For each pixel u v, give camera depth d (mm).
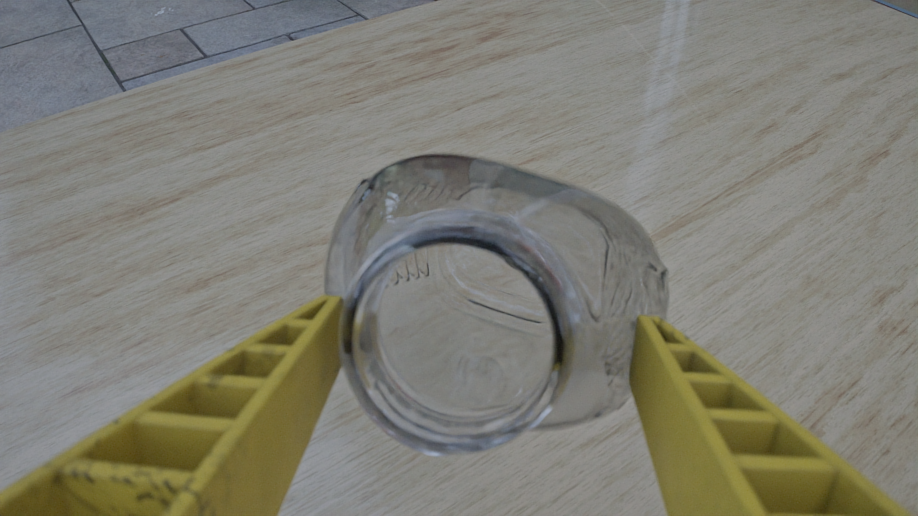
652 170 461
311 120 505
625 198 438
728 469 78
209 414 96
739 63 584
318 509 281
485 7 664
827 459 81
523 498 285
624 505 283
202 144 482
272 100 527
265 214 423
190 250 398
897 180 458
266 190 441
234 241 404
